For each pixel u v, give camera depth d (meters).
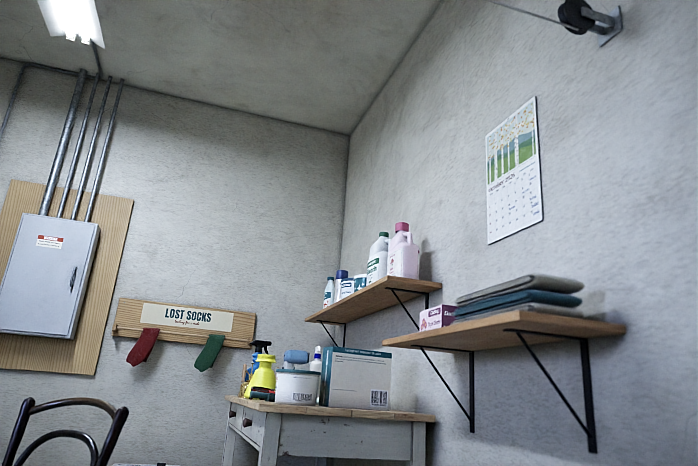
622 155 1.110
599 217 1.145
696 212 0.919
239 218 3.107
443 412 1.669
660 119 1.029
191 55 2.799
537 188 1.373
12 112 2.871
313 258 3.181
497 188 1.567
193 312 2.843
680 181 0.961
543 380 1.234
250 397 1.790
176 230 2.966
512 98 1.580
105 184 2.916
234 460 2.705
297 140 3.392
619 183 1.105
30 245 2.584
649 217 1.015
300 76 2.912
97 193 2.870
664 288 0.956
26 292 2.516
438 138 2.073
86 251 2.658
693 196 0.930
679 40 1.016
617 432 1.004
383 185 2.650
